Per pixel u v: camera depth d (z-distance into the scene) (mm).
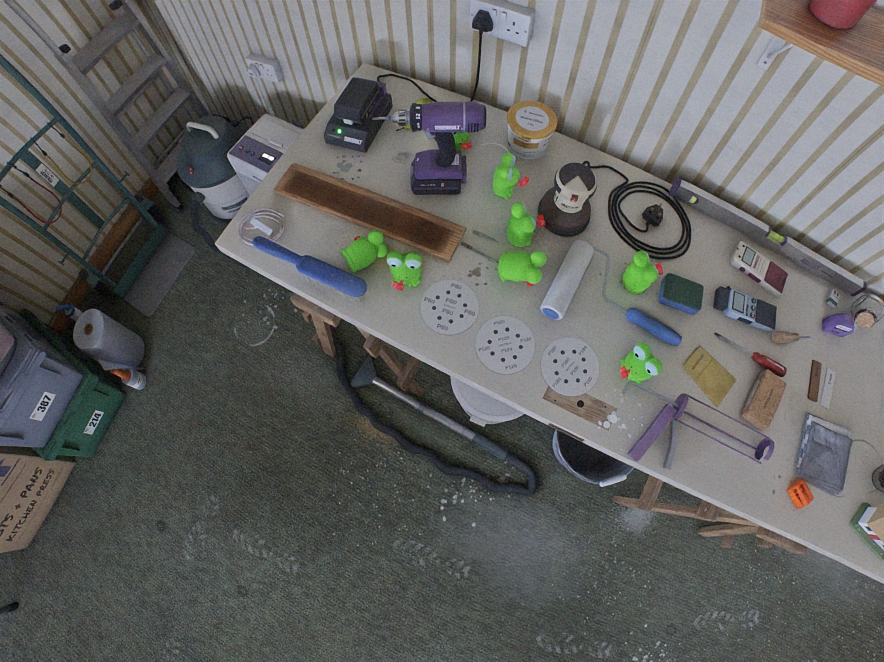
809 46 541
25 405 1214
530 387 941
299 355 1798
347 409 1722
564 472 1632
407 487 1619
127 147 1668
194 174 1657
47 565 1456
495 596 1475
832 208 917
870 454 860
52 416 1348
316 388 1750
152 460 1635
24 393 1197
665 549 1514
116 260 1969
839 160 812
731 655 1349
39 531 1503
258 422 1701
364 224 1064
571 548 1531
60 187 1380
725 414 876
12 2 1086
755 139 904
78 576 1446
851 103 706
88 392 1466
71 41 1332
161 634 1384
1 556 1464
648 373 885
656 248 1049
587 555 1520
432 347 973
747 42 733
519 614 1449
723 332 978
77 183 1429
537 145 1094
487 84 1200
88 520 1530
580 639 1406
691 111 946
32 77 1271
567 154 1154
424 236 1050
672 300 974
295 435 1685
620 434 903
